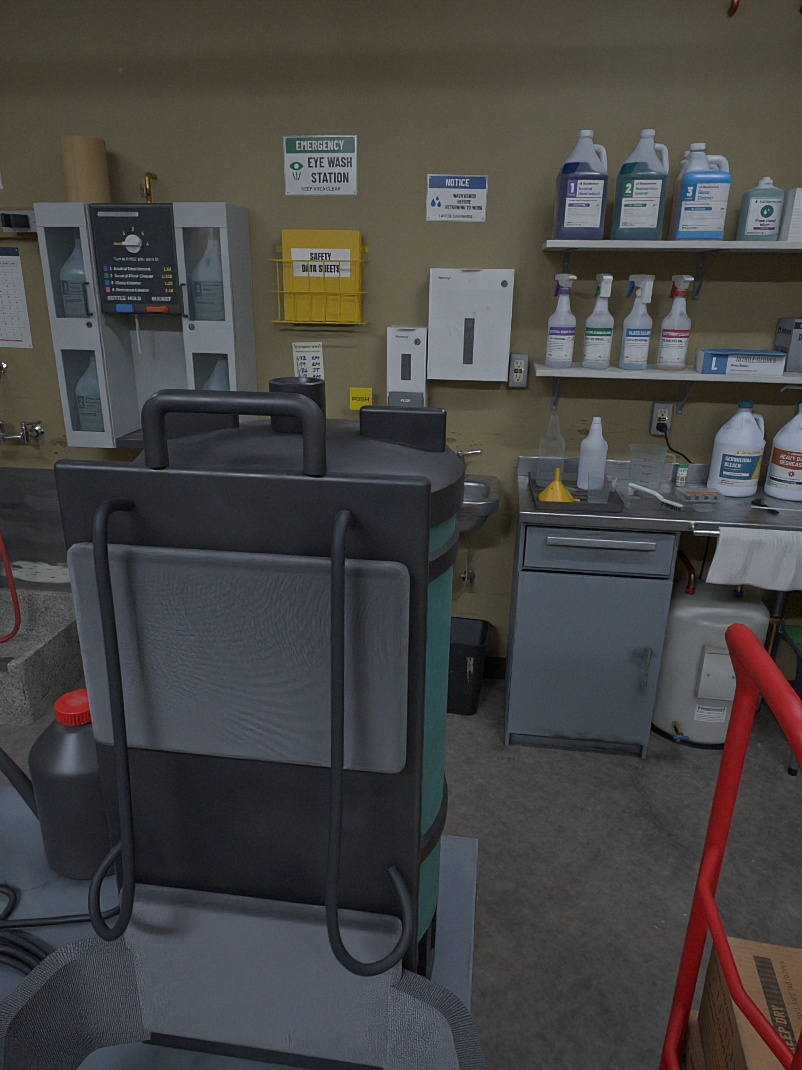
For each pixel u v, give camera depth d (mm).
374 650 446
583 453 2396
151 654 471
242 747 485
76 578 459
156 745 495
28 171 2572
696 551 2692
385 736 466
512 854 2076
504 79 2275
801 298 2364
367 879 532
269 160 2449
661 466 2550
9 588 3163
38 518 3035
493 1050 1548
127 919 488
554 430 2617
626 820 2212
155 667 473
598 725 2454
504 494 2722
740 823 2205
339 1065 603
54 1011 551
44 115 2502
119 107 2459
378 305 2557
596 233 2155
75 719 813
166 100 2432
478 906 1902
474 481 2626
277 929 536
